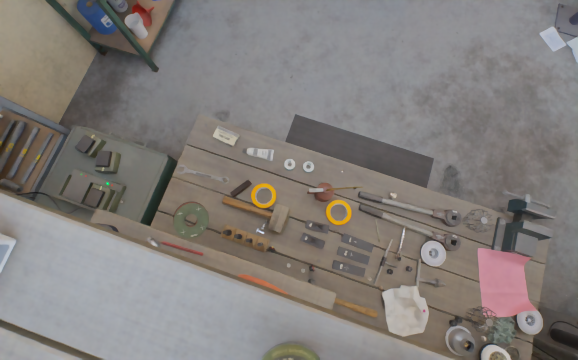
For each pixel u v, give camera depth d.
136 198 1.342
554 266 2.148
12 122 1.442
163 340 0.260
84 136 1.336
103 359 0.270
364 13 2.592
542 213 1.199
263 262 1.305
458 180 2.280
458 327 1.238
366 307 1.254
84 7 2.123
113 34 2.316
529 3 2.616
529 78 2.463
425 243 1.292
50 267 0.273
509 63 2.492
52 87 2.224
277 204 1.293
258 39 2.536
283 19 2.578
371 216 1.348
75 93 2.428
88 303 0.266
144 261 0.274
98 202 1.247
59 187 1.352
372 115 2.392
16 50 1.905
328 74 2.468
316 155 1.408
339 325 0.263
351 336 0.261
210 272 0.274
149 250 0.277
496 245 1.299
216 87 2.441
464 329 1.237
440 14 2.591
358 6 2.607
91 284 0.270
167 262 0.274
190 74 2.466
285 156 1.406
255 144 1.418
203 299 0.267
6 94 1.932
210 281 0.270
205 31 2.552
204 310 0.265
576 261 2.156
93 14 2.116
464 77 2.464
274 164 1.398
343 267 1.294
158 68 2.471
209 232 1.331
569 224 2.212
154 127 2.367
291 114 2.392
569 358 1.355
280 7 2.603
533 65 2.488
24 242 0.277
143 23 2.330
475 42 2.533
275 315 0.264
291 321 0.263
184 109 2.400
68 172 1.367
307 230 1.334
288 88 2.440
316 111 2.398
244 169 1.393
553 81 2.457
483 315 1.160
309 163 1.383
